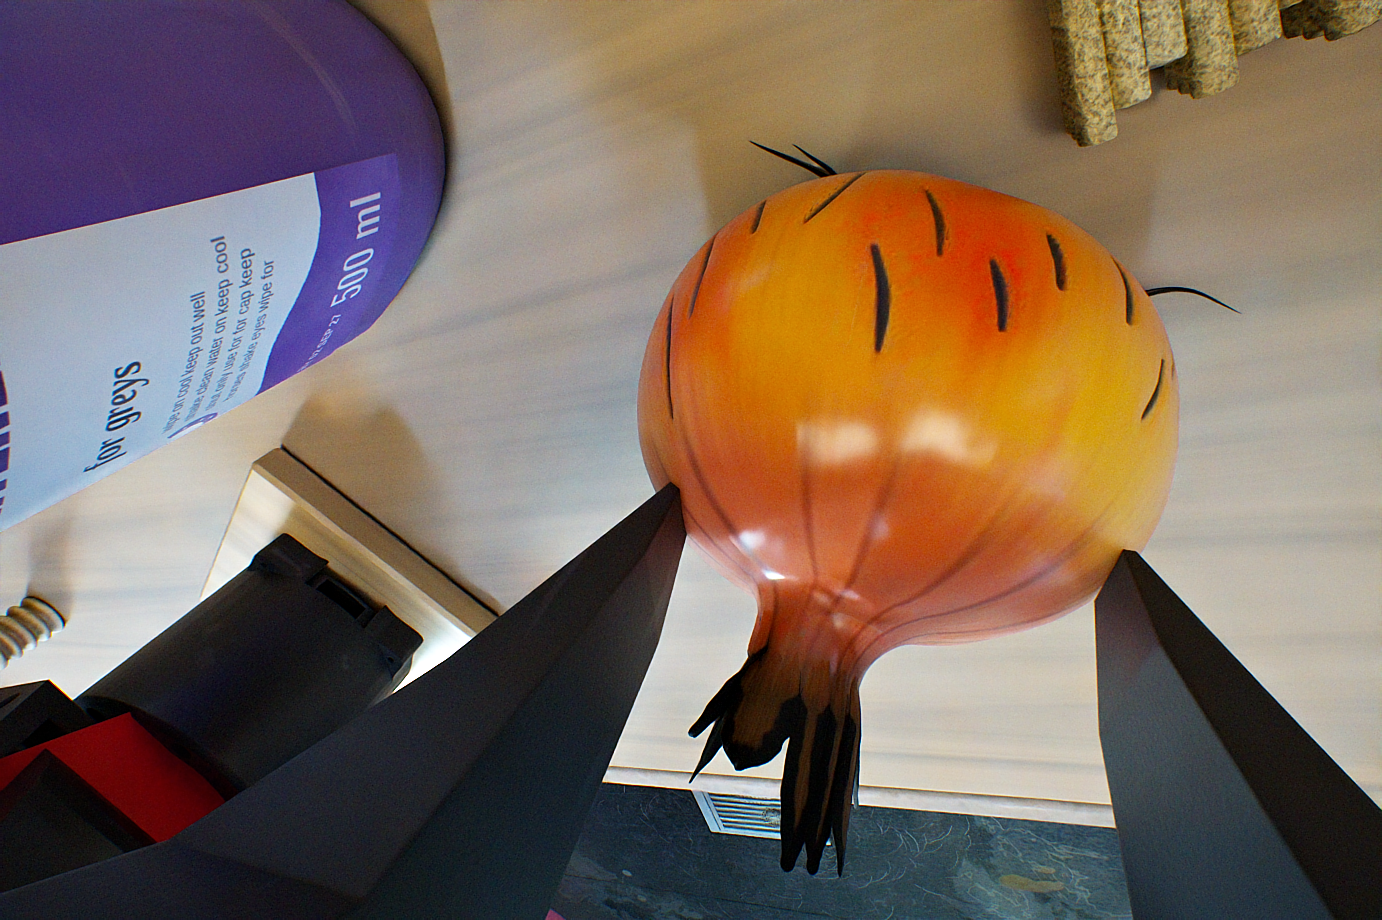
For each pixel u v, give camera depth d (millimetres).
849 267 74
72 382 88
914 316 71
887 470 72
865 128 119
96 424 97
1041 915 1682
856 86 116
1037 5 104
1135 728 73
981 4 106
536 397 171
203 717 170
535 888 74
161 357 98
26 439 88
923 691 183
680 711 219
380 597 214
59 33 84
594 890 2341
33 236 77
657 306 148
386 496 207
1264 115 103
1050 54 106
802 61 117
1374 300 110
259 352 121
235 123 97
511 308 159
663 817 1967
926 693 183
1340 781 56
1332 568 134
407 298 167
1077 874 1565
